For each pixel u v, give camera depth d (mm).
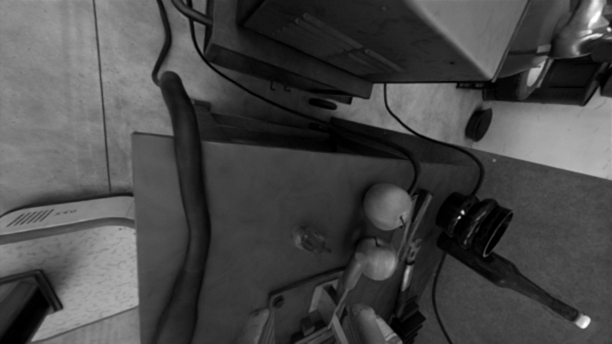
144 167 144
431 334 697
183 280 169
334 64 536
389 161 301
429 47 310
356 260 252
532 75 1605
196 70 800
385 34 302
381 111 1449
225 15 404
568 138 1919
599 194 423
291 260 265
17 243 531
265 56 470
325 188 250
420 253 528
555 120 1990
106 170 767
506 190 546
